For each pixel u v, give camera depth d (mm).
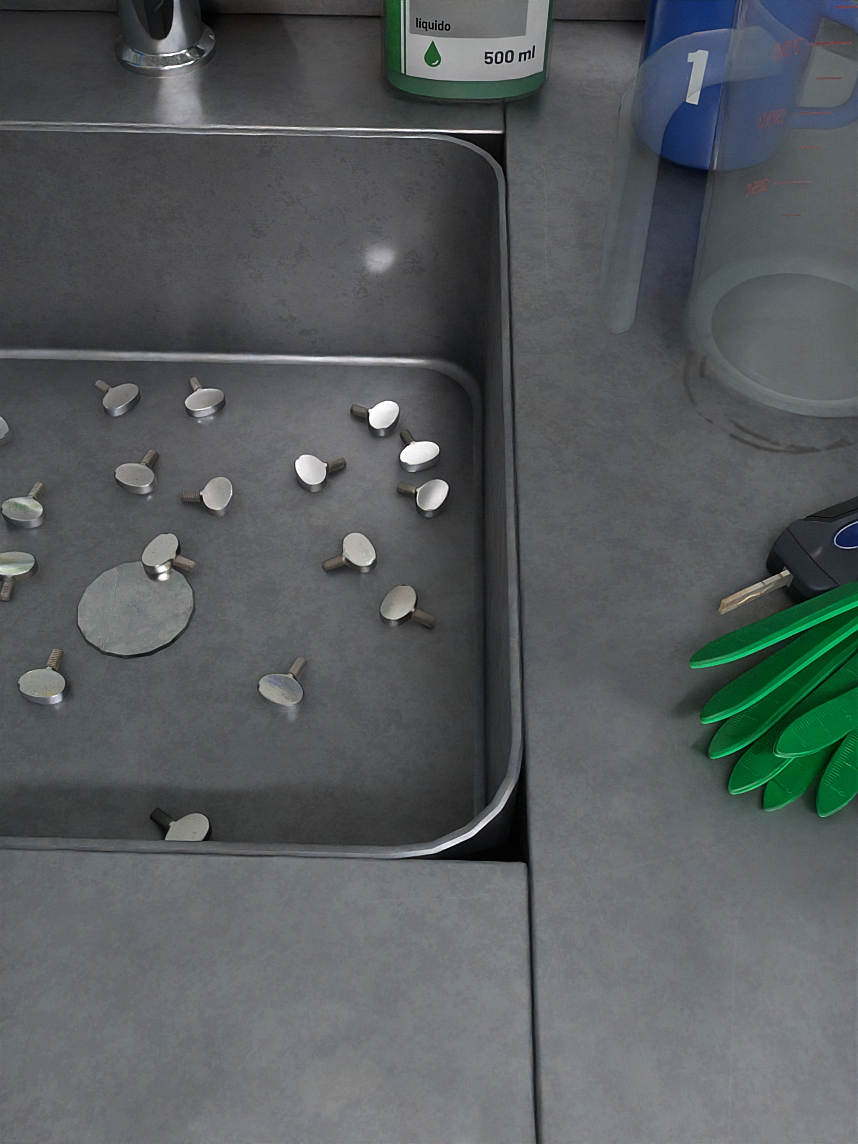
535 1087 303
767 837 344
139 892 333
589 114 576
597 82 594
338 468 632
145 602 576
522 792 367
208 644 562
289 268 633
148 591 580
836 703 347
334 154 575
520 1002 314
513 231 519
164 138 570
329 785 517
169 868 337
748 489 427
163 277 640
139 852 340
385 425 644
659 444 440
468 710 541
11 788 516
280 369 679
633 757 360
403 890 333
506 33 550
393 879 335
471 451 641
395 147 571
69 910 329
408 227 609
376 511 614
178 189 594
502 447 455
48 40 616
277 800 513
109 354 684
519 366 466
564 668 379
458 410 660
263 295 649
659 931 326
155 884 334
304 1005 314
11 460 635
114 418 655
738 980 318
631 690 374
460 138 571
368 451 640
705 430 445
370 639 565
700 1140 294
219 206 602
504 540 428
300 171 583
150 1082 302
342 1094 300
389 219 605
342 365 682
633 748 362
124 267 635
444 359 679
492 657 495
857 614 375
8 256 631
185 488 623
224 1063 304
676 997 315
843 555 390
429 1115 297
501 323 484
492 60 560
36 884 334
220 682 549
